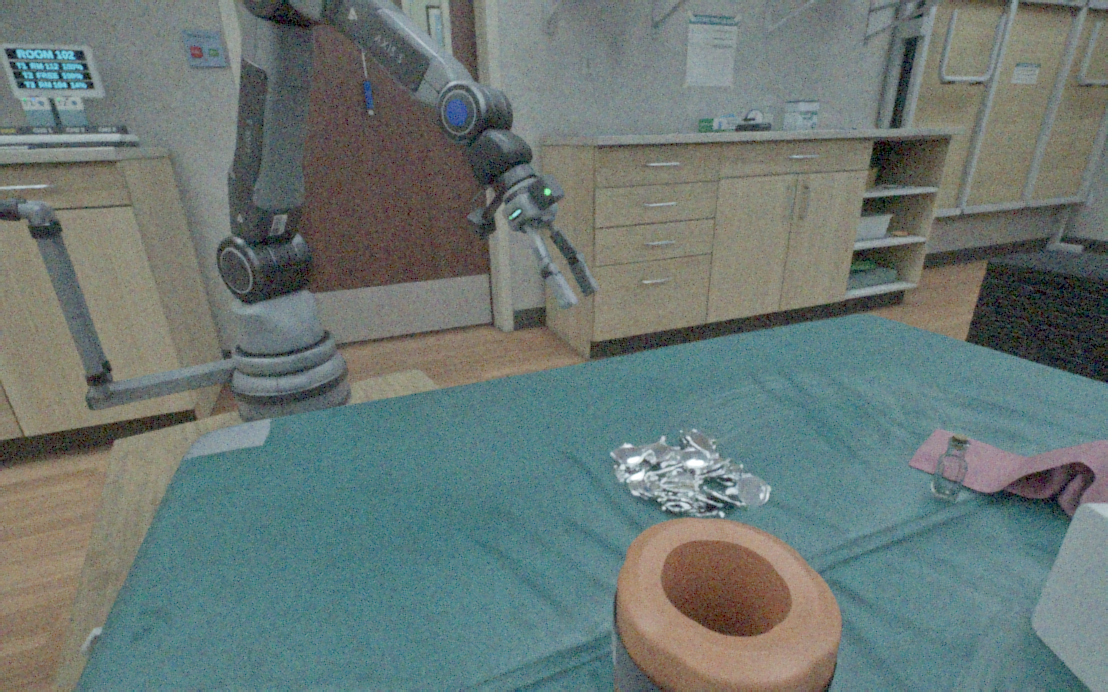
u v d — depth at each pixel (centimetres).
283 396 76.2
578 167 208.9
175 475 60.8
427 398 76.0
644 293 222.1
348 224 234.7
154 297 159.1
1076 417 66.1
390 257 246.0
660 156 203.8
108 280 153.5
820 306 272.9
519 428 66.6
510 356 235.8
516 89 230.5
